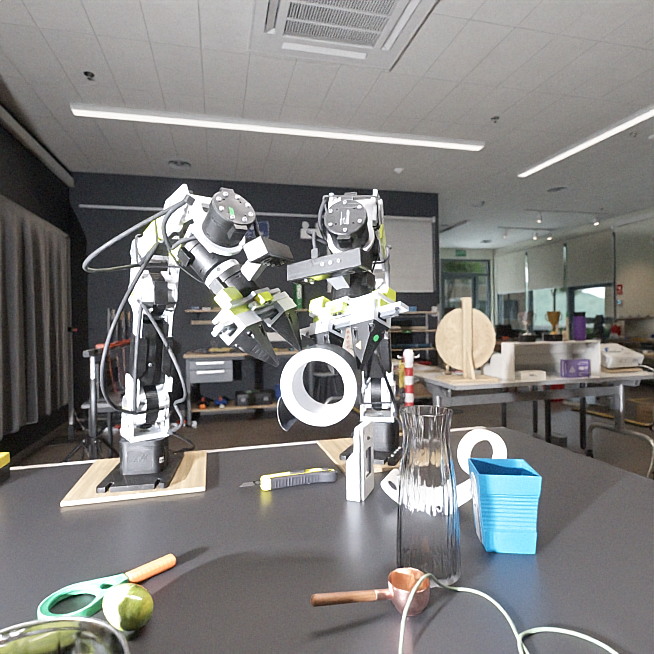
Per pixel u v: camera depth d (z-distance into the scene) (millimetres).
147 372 860
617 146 4394
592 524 671
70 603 500
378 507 744
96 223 4909
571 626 451
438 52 2801
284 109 3520
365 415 1029
